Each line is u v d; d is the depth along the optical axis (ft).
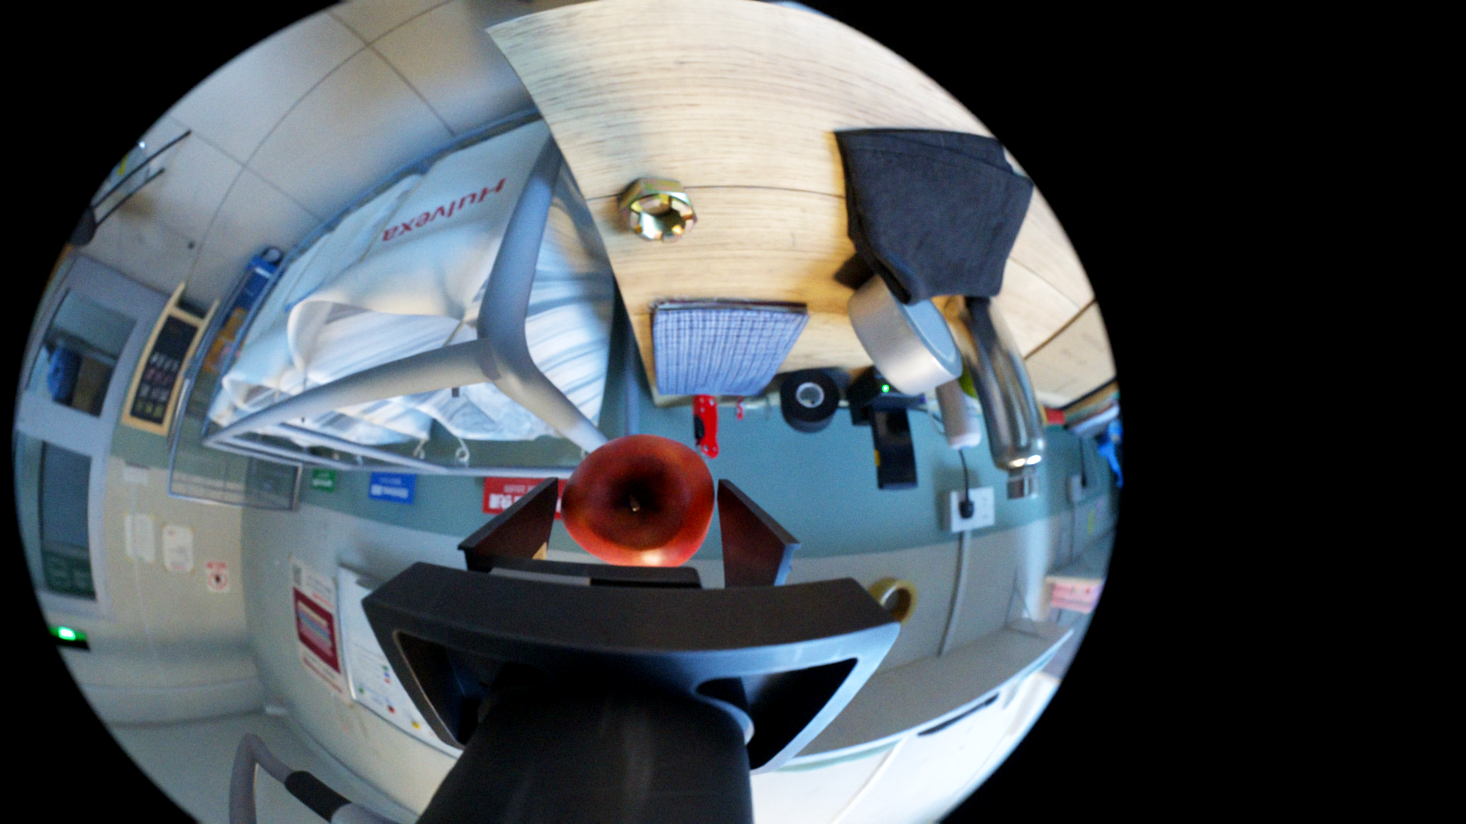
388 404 1.866
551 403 0.604
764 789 0.841
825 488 1.406
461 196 0.980
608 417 1.952
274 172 1.094
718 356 1.028
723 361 1.058
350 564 2.490
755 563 0.255
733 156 0.318
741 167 0.339
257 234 1.842
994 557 0.678
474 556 0.230
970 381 0.525
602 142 0.343
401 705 1.918
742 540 0.302
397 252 0.672
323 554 2.690
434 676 0.185
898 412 0.939
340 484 2.774
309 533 2.868
